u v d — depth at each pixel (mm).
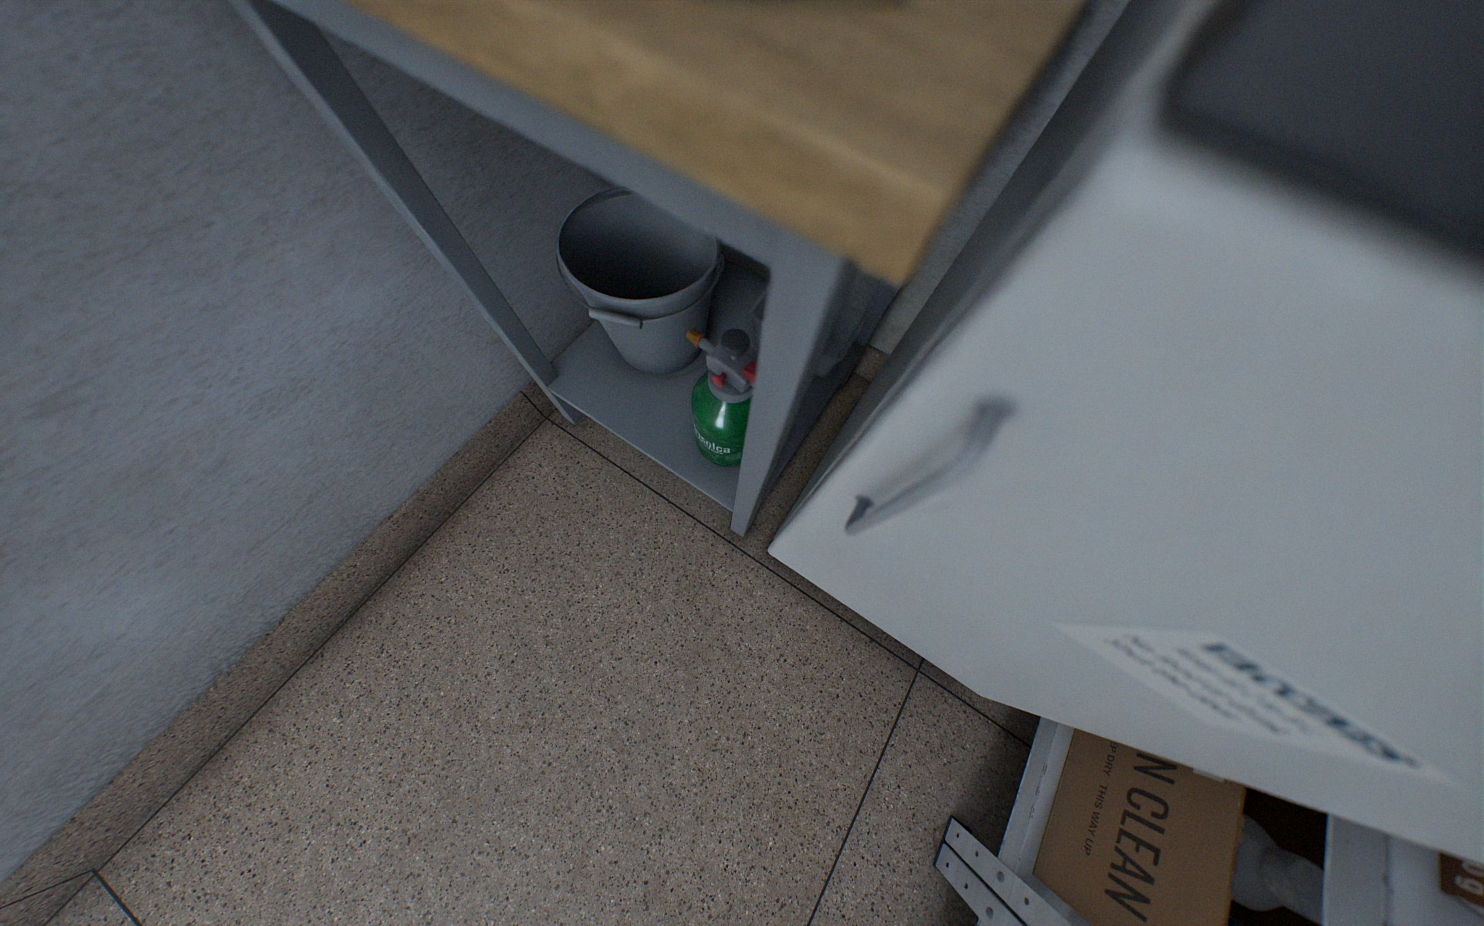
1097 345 118
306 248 418
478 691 686
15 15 248
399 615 723
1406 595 123
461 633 718
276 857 595
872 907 608
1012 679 454
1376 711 170
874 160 103
